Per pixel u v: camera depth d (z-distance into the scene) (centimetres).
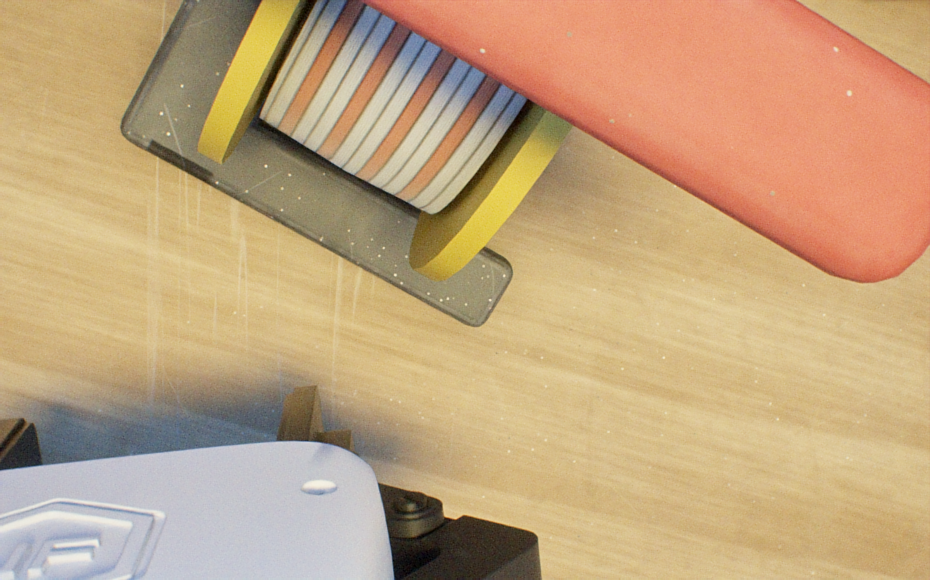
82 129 33.2
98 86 32.9
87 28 32.6
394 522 23.7
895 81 15.4
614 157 34.2
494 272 33.5
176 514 19.7
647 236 34.7
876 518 37.1
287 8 20.4
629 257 34.8
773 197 15.5
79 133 33.2
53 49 32.6
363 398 35.3
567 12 14.7
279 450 22.1
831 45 15.2
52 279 34.1
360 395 35.3
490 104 22.0
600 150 34.1
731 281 35.2
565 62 14.9
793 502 36.9
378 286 34.6
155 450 35.4
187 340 34.7
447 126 22.5
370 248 33.1
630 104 15.1
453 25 14.9
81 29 32.6
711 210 34.7
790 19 15.1
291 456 21.8
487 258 33.5
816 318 35.6
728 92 15.0
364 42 21.8
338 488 20.5
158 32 32.7
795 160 15.3
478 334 35.1
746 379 35.9
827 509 37.0
